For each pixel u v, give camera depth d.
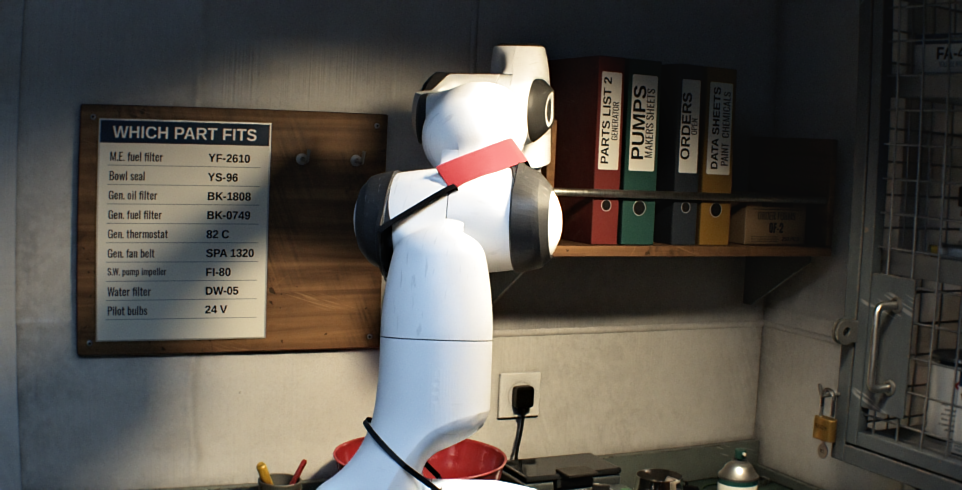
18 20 1.655
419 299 1.073
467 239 1.103
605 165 1.870
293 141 1.864
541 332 2.116
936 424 1.610
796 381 2.250
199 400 1.856
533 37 2.049
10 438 1.715
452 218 1.153
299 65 1.870
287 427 1.927
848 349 1.650
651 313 2.221
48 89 1.696
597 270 2.158
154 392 1.821
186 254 1.805
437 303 1.071
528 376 2.107
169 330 1.805
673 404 2.267
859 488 2.075
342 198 1.911
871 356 1.548
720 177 1.973
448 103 1.214
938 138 1.897
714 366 2.302
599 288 2.164
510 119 1.244
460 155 1.203
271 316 1.879
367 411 1.988
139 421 1.815
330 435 1.962
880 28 1.578
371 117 1.918
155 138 1.763
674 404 2.268
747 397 2.349
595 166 1.862
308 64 1.877
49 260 1.726
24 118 1.685
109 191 1.740
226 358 1.869
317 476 1.959
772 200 2.010
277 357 1.907
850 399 1.645
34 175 1.702
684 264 2.242
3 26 1.646
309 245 1.895
